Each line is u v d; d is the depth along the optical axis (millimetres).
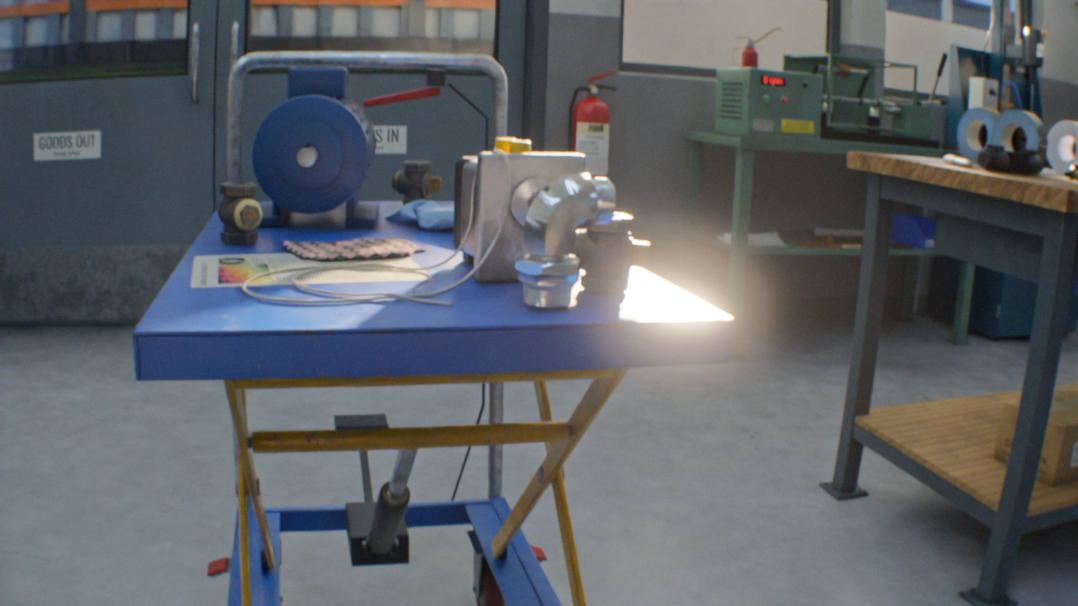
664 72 3799
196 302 762
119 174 3399
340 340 700
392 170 3659
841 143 3313
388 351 710
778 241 3557
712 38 3842
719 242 3475
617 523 2039
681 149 3784
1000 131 1892
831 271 4082
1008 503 1559
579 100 3640
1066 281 1455
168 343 668
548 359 742
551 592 1342
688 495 2194
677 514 2087
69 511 1897
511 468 2340
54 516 1862
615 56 3634
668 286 899
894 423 2077
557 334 739
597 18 3583
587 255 848
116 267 3471
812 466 2373
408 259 992
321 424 2589
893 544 1902
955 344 3674
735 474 2324
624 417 2747
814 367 3315
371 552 1473
